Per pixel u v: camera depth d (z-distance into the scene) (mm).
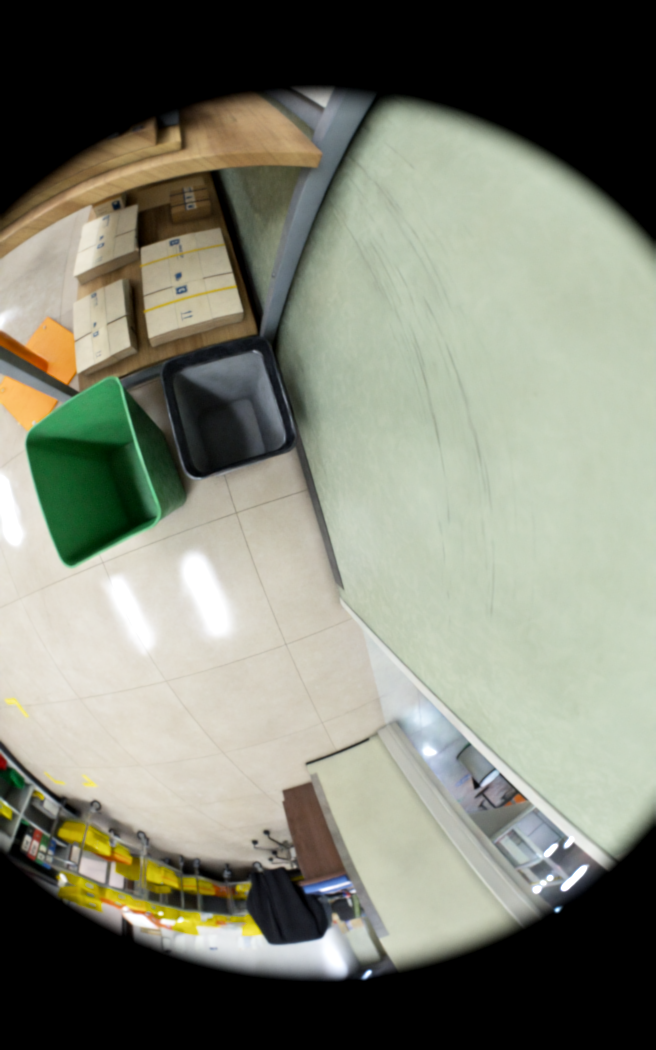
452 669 436
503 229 89
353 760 1257
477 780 1506
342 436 590
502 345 169
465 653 385
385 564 605
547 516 195
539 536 210
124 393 455
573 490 160
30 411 648
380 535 582
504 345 167
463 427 264
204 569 993
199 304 613
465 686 401
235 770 1193
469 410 245
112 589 897
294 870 1016
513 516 237
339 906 1768
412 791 941
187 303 601
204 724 1093
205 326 663
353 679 1266
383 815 849
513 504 233
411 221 154
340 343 431
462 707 422
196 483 936
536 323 126
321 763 1285
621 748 93
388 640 741
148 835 1128
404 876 476
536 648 234
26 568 753
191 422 751
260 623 1087
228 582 1026
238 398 901
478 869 366
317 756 1322
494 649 311
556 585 198
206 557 988
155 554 932
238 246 724
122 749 985
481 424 237
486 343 183
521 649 259
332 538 969
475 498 286
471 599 344
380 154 93
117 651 931
